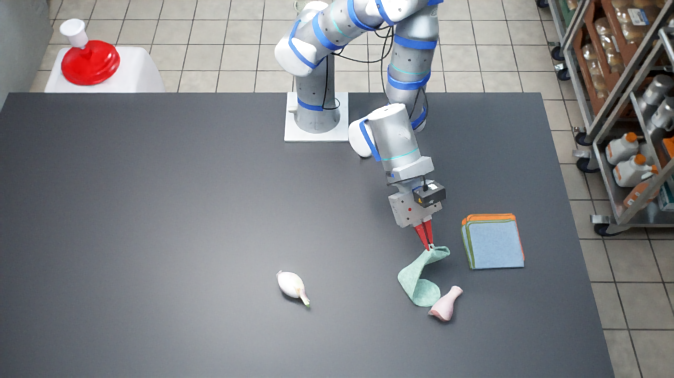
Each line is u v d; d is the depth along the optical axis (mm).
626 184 2351
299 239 1629
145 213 1679
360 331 1480
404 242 1623
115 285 1553
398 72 1360
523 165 1770
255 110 1897
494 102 1913
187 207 1690
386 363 1434
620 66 2416
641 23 2315
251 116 1883
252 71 3027
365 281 1557
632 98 2194
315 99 1707
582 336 1471
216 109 1900
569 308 1513
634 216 2300
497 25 3218
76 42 2208
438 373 1420
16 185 1735
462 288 1545
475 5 3313
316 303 1523
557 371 1422
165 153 1800
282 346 1459
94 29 3211
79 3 3335
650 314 2278
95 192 1720
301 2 3382
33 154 1800
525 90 2945
